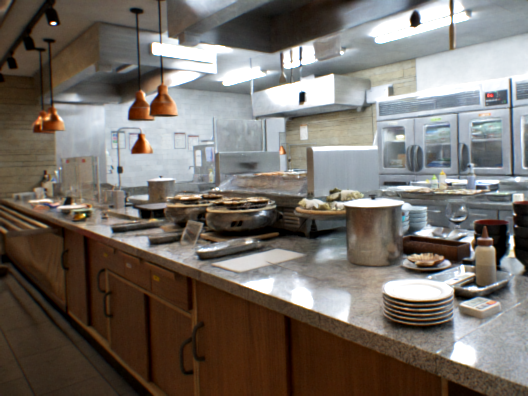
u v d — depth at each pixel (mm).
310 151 2049
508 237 1404
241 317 1396
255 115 8307
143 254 1858
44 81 4933
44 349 2729
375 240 1446
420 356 830
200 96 8896
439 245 1527
